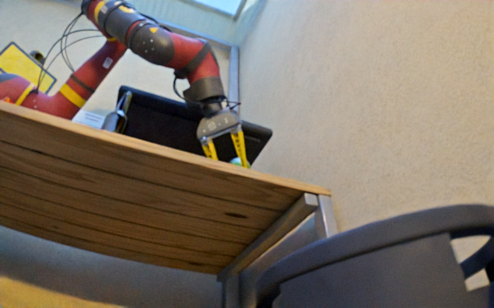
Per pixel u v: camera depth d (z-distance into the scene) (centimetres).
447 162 40.2
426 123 46.1
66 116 86.8
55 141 47.6
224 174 55.9
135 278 89.9
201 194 61.4
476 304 10.8
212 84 69.3
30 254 77.6
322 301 14.8
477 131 36.2
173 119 82.1
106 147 49.3
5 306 63.2
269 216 68.5
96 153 50.4
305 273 16.8
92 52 153.5
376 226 15.5
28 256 76.8
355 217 57.2
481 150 34.9
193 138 88.0
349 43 75.8
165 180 56.9
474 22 39.0
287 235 80.3
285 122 102.5
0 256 71.6
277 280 18.4
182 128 84.8
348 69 73.5
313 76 91.4
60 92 85.3
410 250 13.9
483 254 21.9
